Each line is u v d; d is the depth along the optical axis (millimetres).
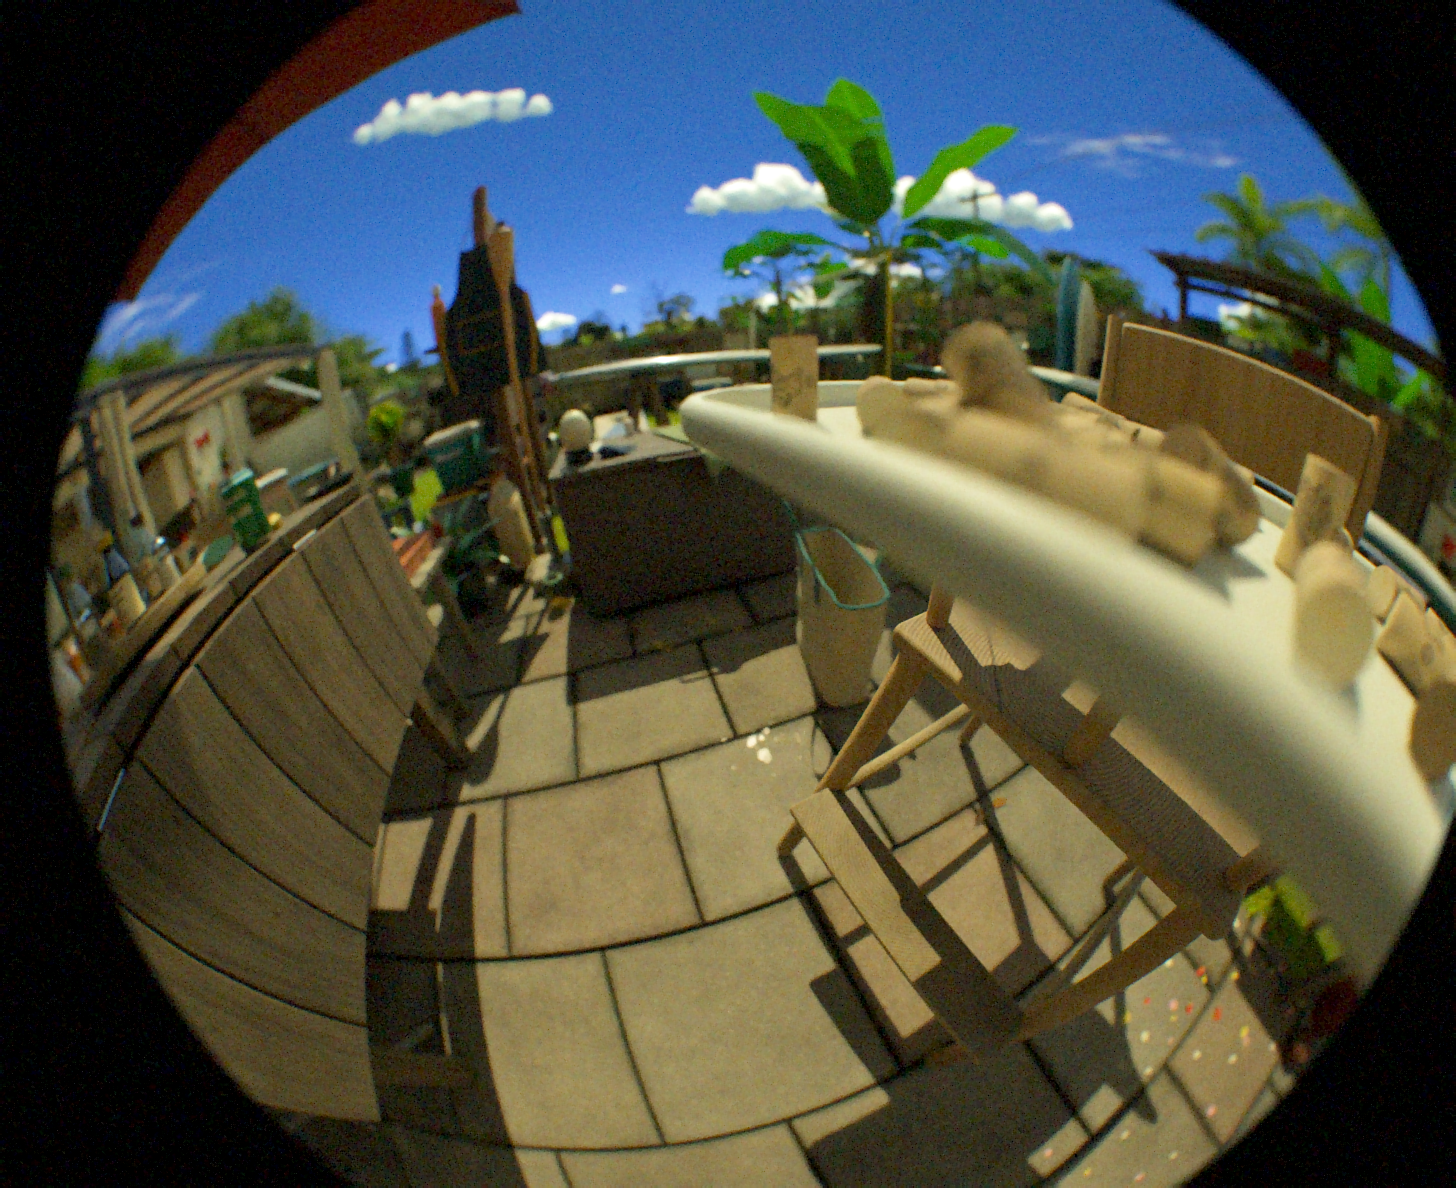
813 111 1022
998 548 54
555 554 1545
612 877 636
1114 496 52
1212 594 57
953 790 768
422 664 620
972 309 4146
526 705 1014
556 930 526
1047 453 63
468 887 560
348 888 228
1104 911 462
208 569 254
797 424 104
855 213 1894
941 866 629
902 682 356
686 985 468
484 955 446
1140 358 266
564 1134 180
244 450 2174
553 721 970
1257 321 7478
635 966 490
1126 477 51
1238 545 71
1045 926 473
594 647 1225
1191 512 59
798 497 105
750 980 479
